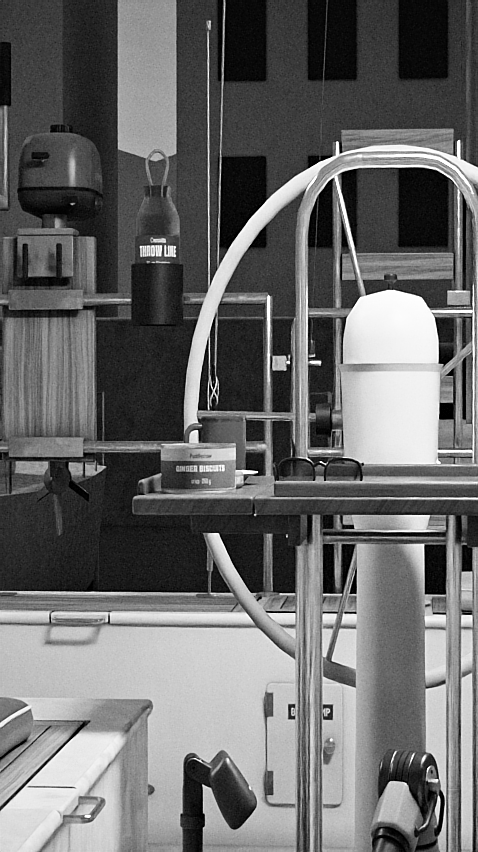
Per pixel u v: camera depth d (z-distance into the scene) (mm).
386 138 5272
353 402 3887
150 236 5131
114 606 5023
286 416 4140
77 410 5330
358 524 3913
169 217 5141
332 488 3098
